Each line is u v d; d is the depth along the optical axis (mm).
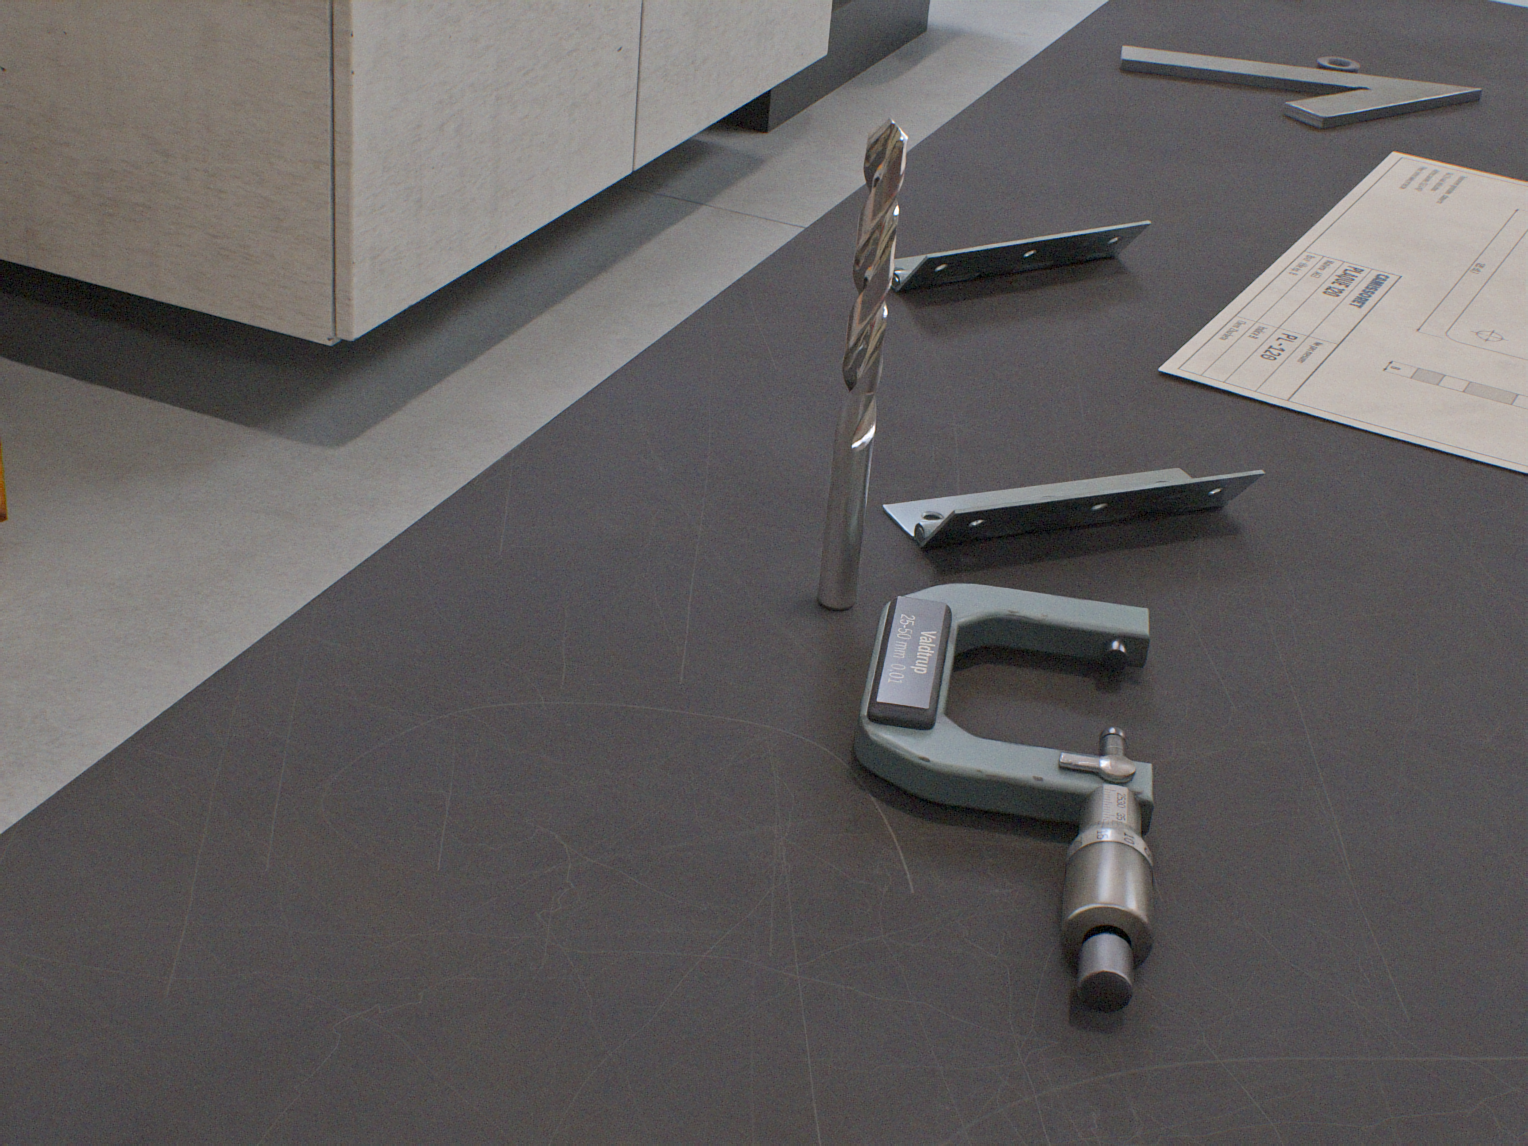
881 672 545
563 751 538
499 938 475
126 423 2502
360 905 481
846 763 544
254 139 2312
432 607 591
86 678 2050
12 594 2167
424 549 618
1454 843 535
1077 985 462
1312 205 931
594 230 3135
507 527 633
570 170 2737
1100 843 492
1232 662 601
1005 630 585
